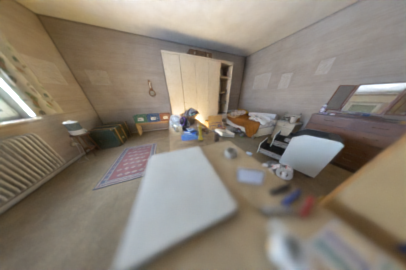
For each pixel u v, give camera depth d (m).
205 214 0.312
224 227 0.301
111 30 1.927
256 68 3.009
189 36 2.162
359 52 1.420
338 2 1.377
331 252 0.252
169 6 1.437
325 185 1.241
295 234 0.286
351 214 0.380
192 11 1.522
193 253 0.252
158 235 0.265
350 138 1.393
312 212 0.340
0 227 0.846
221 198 0.361
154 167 0.518
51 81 1.590
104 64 2.099
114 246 0.738
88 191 1.164
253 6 1.438
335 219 0.321
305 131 1.479
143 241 0.254
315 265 0.234
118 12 1.540
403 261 0.300
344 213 0.396
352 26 1.433
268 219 0.321
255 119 2.489
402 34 1.153
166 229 0.277
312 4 1.407
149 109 2.860
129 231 0.273
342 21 1.501
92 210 0.971
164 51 1.988
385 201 0.309
